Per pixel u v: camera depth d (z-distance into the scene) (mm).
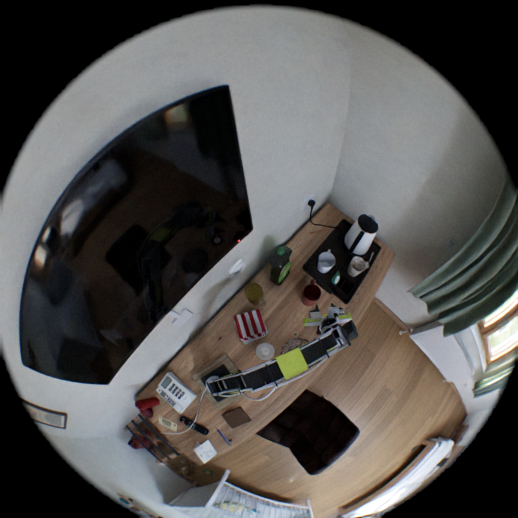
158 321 470
